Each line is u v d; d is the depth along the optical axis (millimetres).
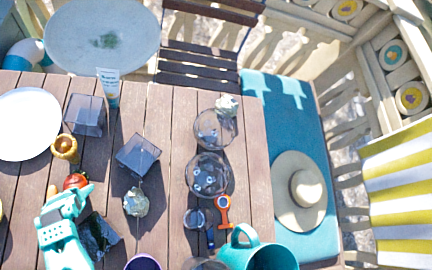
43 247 280
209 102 693
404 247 832
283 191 1056
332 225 1094
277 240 983
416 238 789
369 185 1044
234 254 440
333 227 1091
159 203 549
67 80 589
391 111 992
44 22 1054
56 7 903
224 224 567
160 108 641
